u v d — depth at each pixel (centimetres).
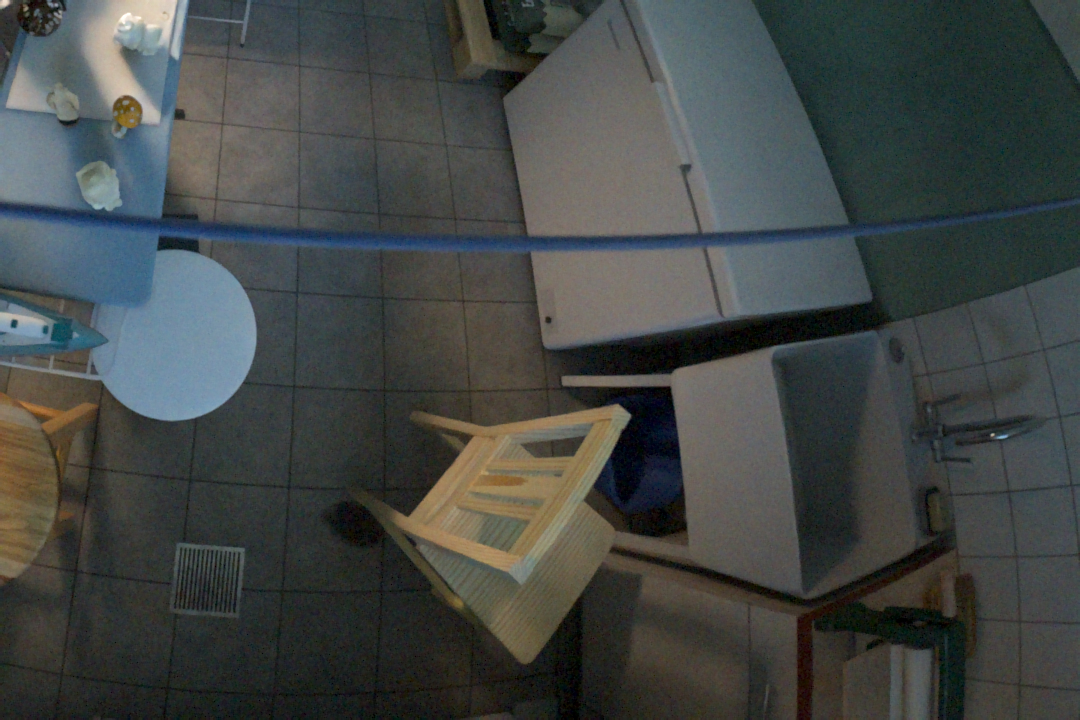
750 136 115.0
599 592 106.7
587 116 157.1
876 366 81.9
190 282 109.8
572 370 157.7
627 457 140.3
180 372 99.9
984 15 73.6
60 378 155.7
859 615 46.2
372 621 119.0
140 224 11.8
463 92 217.6
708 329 114.3
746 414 85.7
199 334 104.0
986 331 62.3
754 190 106.6
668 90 123.7
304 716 104.4
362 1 242.0
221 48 224.9
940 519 54.4
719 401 94.0
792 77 131.0
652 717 72.7
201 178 194.1
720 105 120.0
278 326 167.0
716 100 120.8
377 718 103.2
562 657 108.3
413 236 11.8
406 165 199.2
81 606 120.5
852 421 83.1
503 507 78.6
